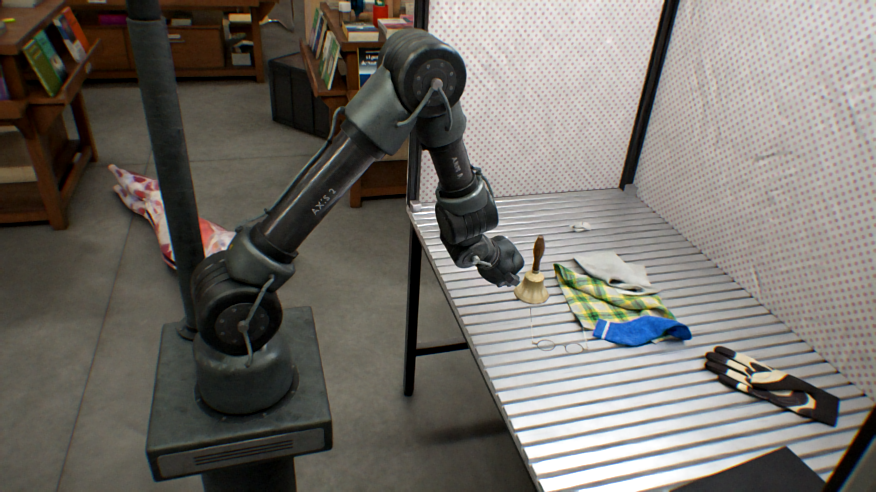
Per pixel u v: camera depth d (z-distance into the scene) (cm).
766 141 139.3
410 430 201.1
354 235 303.1
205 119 420.4
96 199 317.5
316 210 90.2
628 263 156.1
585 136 181.3
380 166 344.0
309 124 406.9
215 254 96.3
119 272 265.0
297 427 99.1
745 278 149.4
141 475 180.6
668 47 169.4
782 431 111.5
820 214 127.3
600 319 134.6
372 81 86.7
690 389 119.3
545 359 125.4
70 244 280.9
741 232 149.3
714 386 120.4
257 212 316.5
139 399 205.2
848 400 119.4
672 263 158.7
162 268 269.4
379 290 265.6
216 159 367.4
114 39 449.7
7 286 252.0
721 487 100.0
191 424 97.6
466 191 99.9
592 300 141.5
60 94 263.9
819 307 129.7
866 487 26.7
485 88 164.6
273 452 100.3
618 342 129.0
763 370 123.3
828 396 118.6
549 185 187.3
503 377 119.9
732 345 131.5
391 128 86.4
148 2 84.9
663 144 175.5
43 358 218.5
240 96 464.1
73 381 210.2
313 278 270.1
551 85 169.4
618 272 150.3
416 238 179.3
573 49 165.5
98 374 213.6
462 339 208.7
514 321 133.8
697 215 164.2
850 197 120.4
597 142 183.6
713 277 153.8
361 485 182.3
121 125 402.4
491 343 128.1
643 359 125.9
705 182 160.0
